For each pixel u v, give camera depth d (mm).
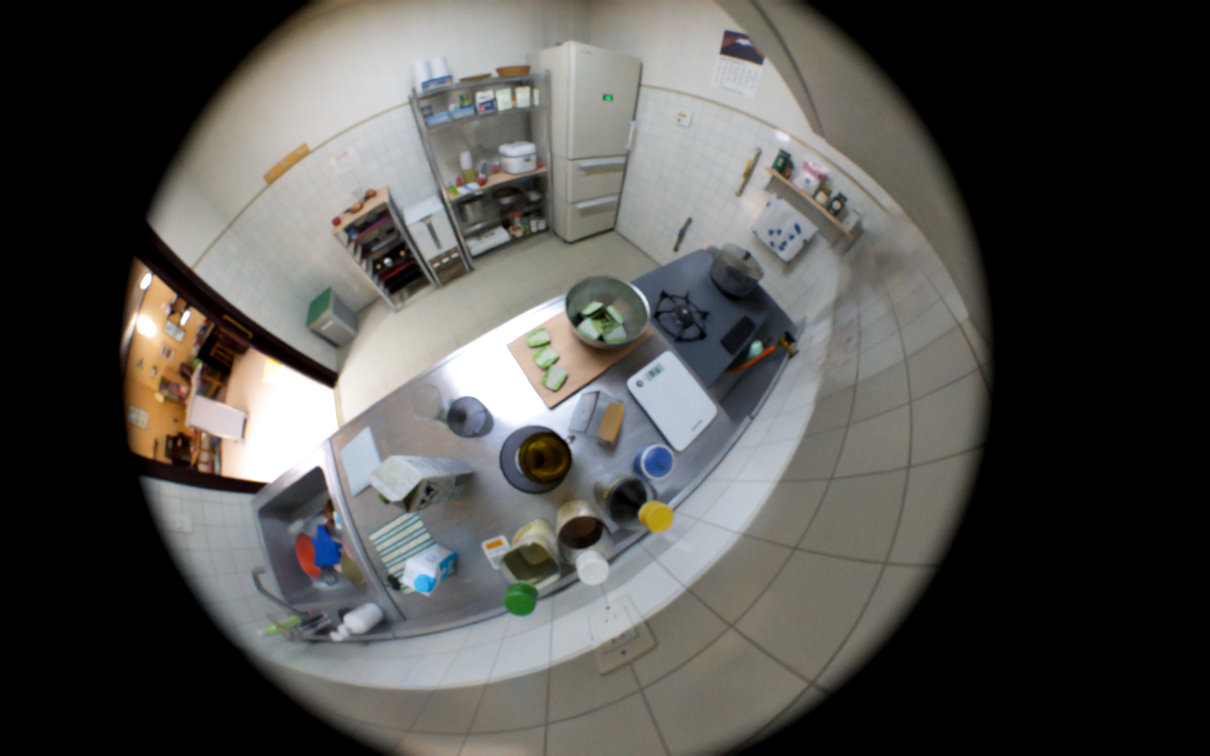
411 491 245
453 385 540
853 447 112
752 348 684
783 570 85
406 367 1480
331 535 436
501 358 573
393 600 275
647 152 1267
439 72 552
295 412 1255
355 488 390
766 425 355
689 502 347
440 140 1068
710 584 137
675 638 93
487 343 592
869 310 199
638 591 197
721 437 451
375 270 1378
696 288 747
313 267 1115
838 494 94
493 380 547
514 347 571
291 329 998
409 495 242
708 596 123
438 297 1770
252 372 1415
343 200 953
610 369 559
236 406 1158
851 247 456
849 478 93
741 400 564
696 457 456
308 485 429
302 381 1182
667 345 589
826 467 136
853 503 70
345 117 506
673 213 1477
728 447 398
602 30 542
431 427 491
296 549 324
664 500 383
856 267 338
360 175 907
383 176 1033
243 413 1048
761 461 275
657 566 230
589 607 209
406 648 151
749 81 348
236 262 444
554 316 612
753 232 952
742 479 279
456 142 1149
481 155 1353
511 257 1968
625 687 56
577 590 269
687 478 402
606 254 1986
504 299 1738
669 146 1090
